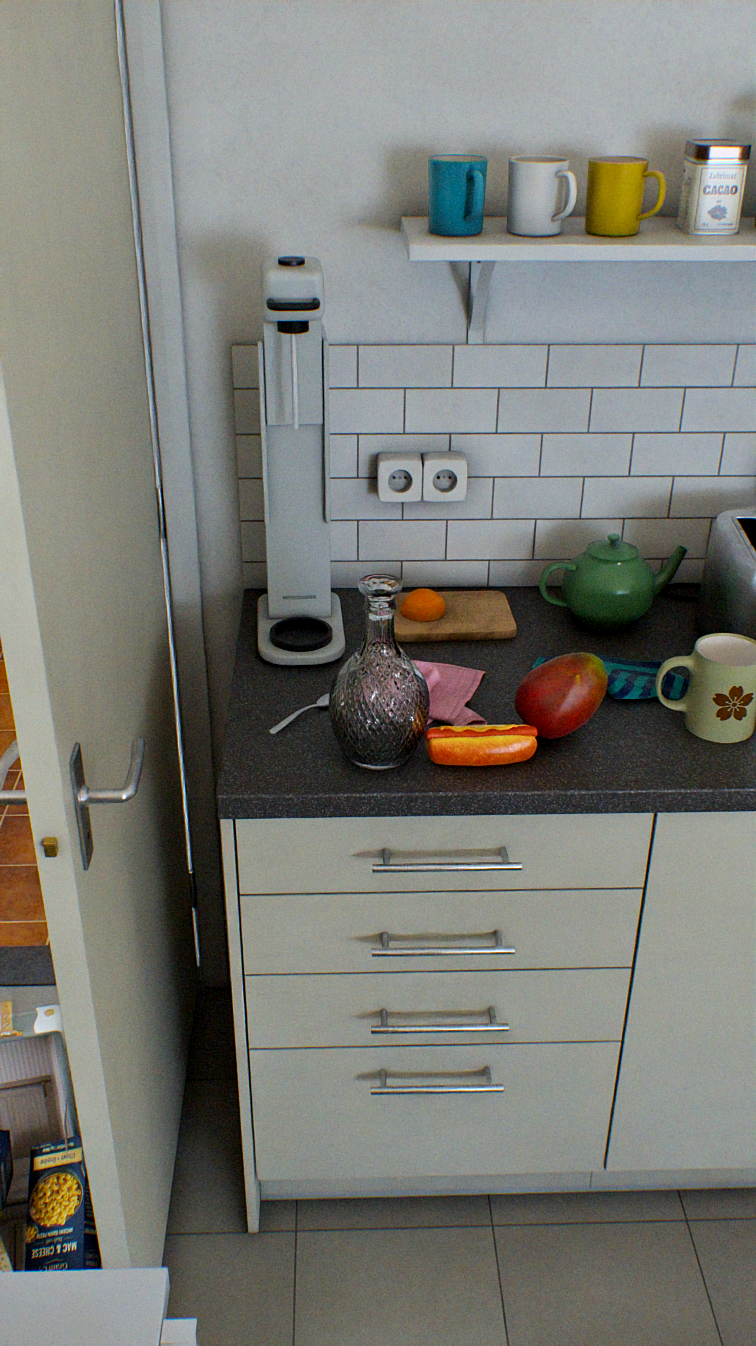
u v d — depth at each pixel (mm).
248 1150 1956
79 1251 1791
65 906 1390
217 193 1810
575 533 2090
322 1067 1872
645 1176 2120
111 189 1643
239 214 1825
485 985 1801
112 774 1604
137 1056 1778
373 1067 1875
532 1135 1963
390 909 1724
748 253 1663
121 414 1702
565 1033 1855
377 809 1602
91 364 1494
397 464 1974
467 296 1896
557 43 1729
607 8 1710
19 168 1158
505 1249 2033
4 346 1098
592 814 1656
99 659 1524
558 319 1918
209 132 1769
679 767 1650
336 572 2109
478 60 1736
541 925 1748
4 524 1162
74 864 1367
